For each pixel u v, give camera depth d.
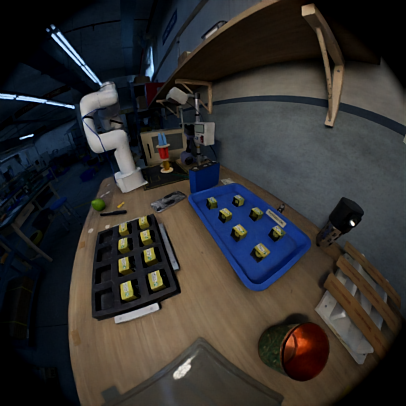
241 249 0.296
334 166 0.248
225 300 0.208
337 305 0.135
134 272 0.232
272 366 0.082
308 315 0.156
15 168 2.977
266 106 0.370
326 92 0.170
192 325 0.174
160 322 0.176
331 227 0.220
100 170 3.314
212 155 0.867
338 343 0.086
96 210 0.412
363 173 0.173
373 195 0.158
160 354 0.130
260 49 0.178
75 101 2.097
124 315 0.170
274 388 0.067
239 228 0.305
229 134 0.627
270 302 0.195
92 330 0.138
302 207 0.396
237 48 0.195
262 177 0.536
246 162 0.595
